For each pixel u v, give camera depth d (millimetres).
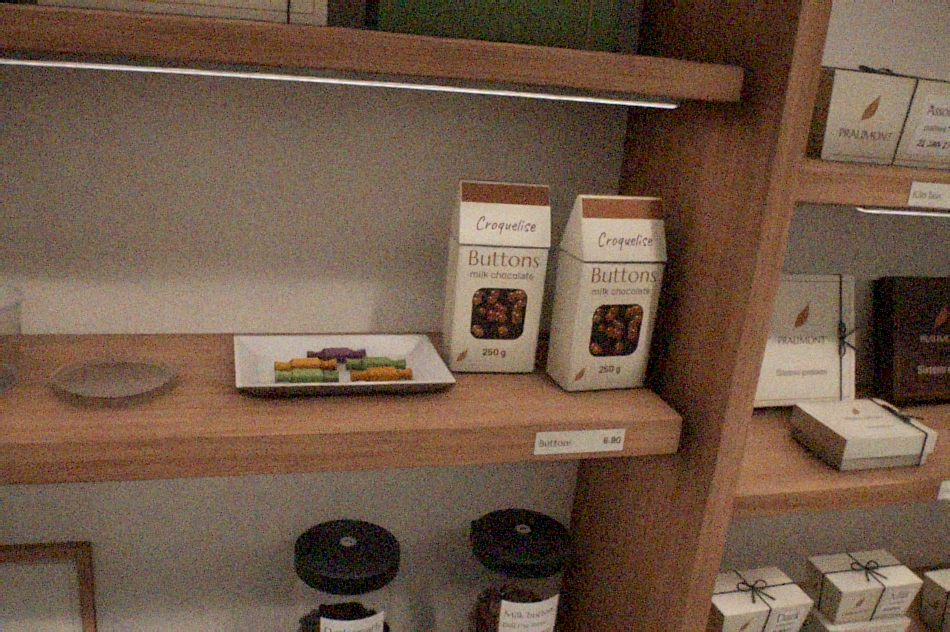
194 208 872
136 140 836
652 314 849
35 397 730
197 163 859
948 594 1151
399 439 744
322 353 852
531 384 862
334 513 1029
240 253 899
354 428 733
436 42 644
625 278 824
